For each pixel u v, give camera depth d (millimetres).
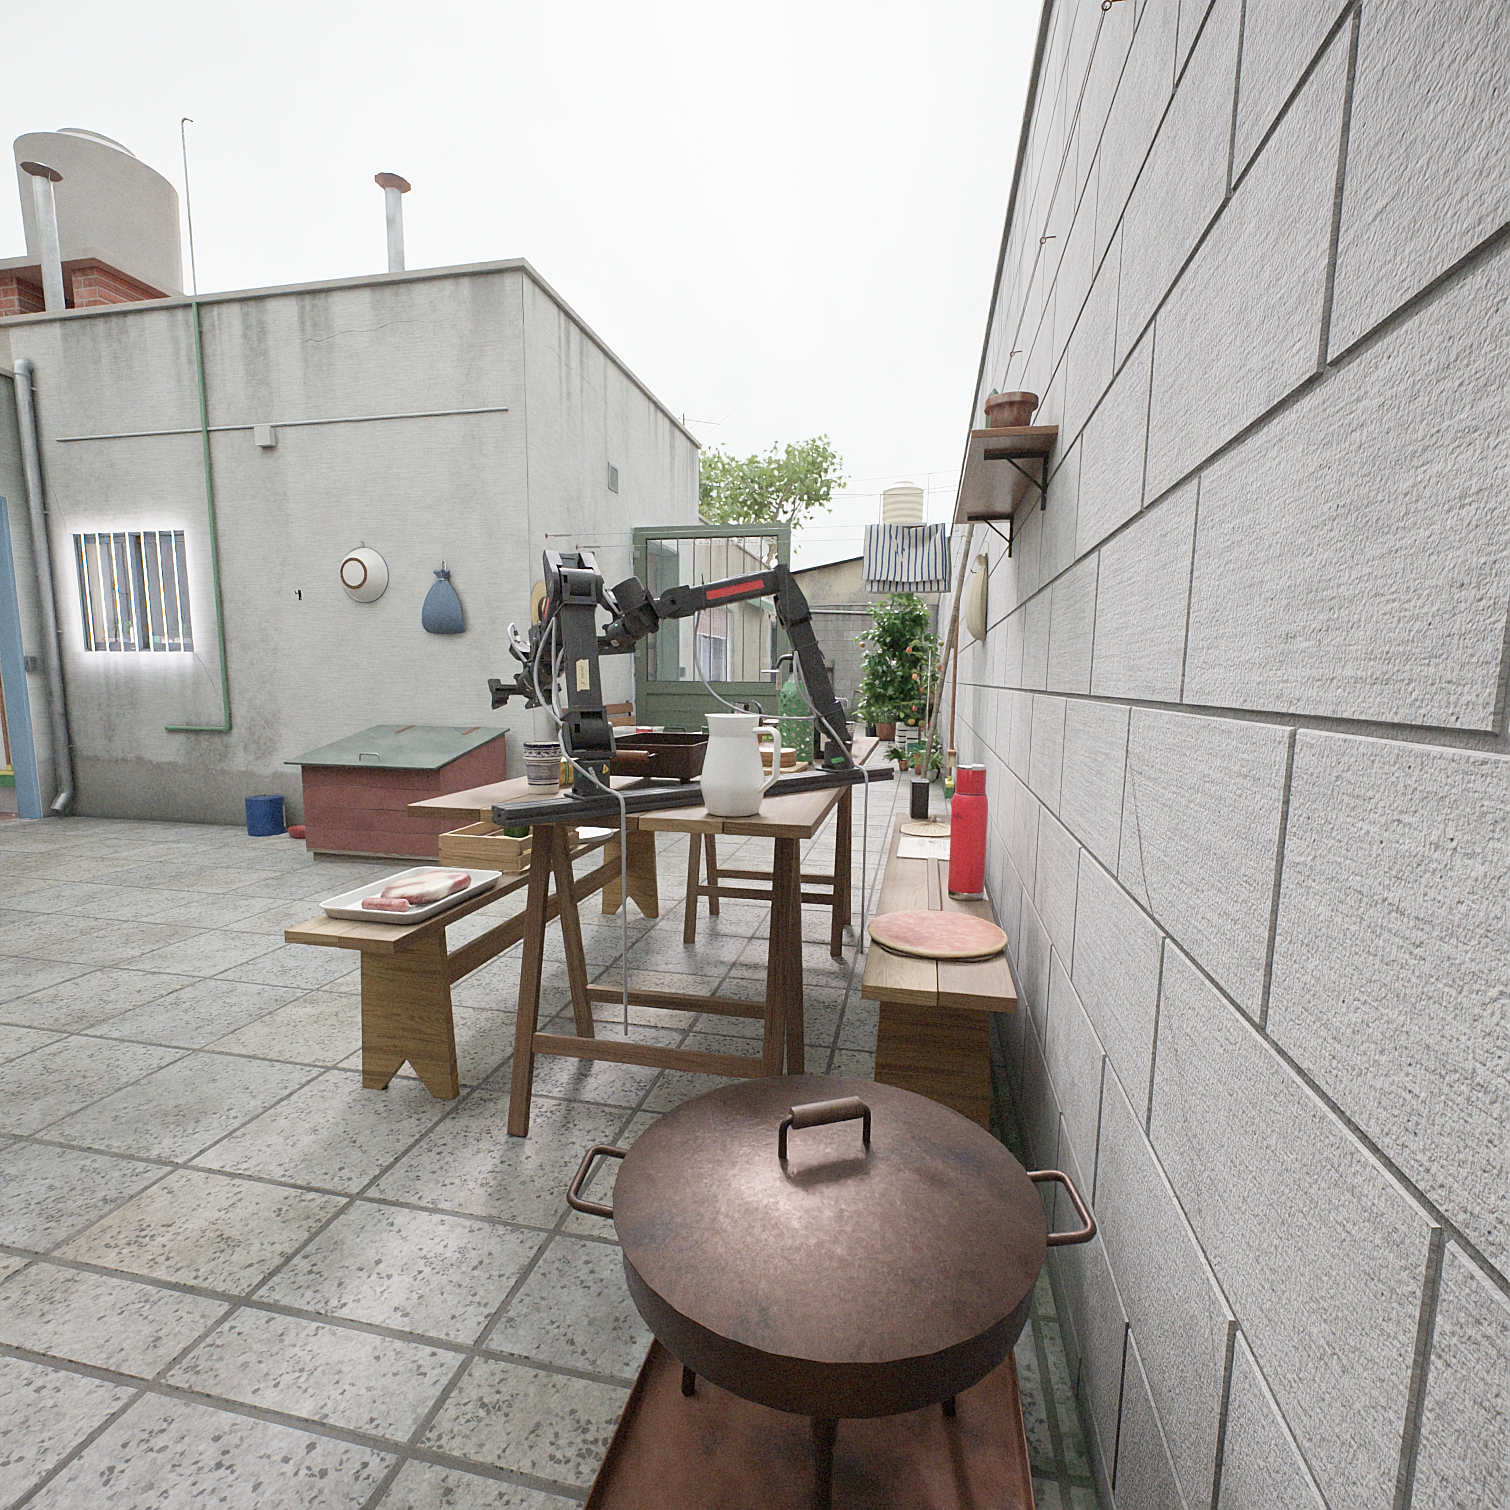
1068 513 1376
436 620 4375
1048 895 1428
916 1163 837
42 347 4801
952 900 1857
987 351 3763
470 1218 1396
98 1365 1089
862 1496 890
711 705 5750
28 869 3806
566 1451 975
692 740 1807
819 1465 704
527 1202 1437
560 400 4568
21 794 5102
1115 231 1103
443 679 4495
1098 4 1283
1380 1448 390
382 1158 1562
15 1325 1155
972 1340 658
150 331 4623
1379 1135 401
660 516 6335
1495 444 338
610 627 1661
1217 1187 607
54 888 3476
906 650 7834
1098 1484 922
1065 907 1262
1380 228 433
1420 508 388
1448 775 359
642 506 5931
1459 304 365
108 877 3667
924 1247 727
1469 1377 331
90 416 4789
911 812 2931
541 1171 1527
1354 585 446
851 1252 717
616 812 1319
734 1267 707
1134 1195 824
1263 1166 531
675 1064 1585
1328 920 459
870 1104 961
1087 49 1368
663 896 3447
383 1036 1796
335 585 4570
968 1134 919
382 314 4293
